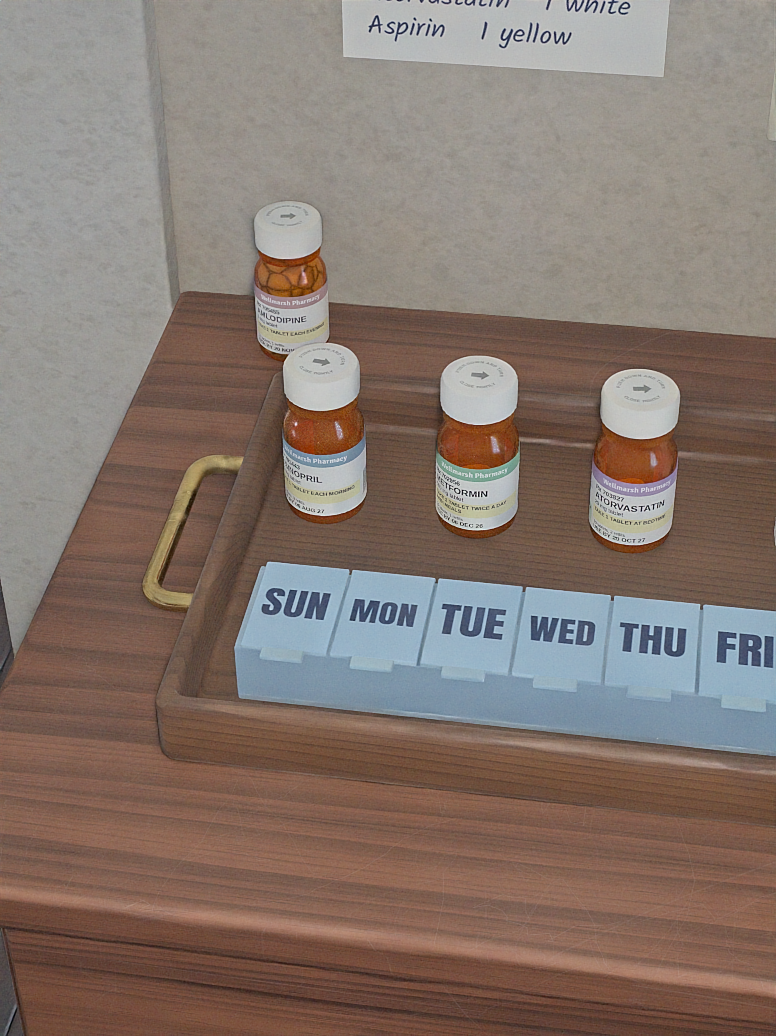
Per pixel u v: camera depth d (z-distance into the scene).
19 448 1.091
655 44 0.903
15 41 0.935
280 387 0.879
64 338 1.039
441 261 0.995
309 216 0.912
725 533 0.833
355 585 0.765
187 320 0.976
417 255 0.995
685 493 0.855
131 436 0.902
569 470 0.868
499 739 0.708
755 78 0.907
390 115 0.949
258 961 0.702
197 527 0.850
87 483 1.099
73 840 0.712
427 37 0.920
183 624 0.759
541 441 0.883
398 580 0.767
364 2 0.914
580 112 0.932
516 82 0.927
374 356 0.950
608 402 0.784
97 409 1.065
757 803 0.704
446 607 0.755
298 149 0.969
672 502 0.816
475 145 0.951
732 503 0.849
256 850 0.707
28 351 1.048
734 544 0.828
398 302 1.015
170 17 0.936
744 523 0.838
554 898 0.688
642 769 0.703
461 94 0.936
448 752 0.713
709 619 0.747
